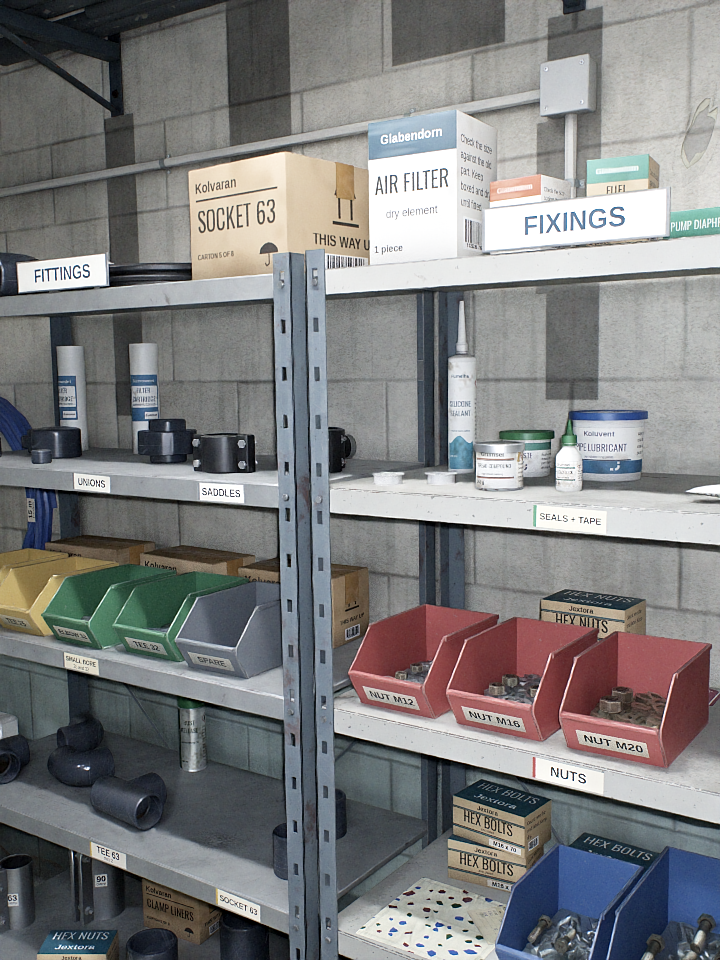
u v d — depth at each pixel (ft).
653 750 4.501
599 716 4.799
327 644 5.366
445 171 4.936
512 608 6.380
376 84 6.562
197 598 6.226
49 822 6.936
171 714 8.273
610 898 5.471
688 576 5.720
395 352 6.686
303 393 5.396
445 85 6.280
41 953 7.138
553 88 5.732
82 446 8.043
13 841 9.711
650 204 4.152
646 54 5.563
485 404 6.344
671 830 5.930
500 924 5.556
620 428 5.269
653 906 5.271
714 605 5.654
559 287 5.986
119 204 8.020
